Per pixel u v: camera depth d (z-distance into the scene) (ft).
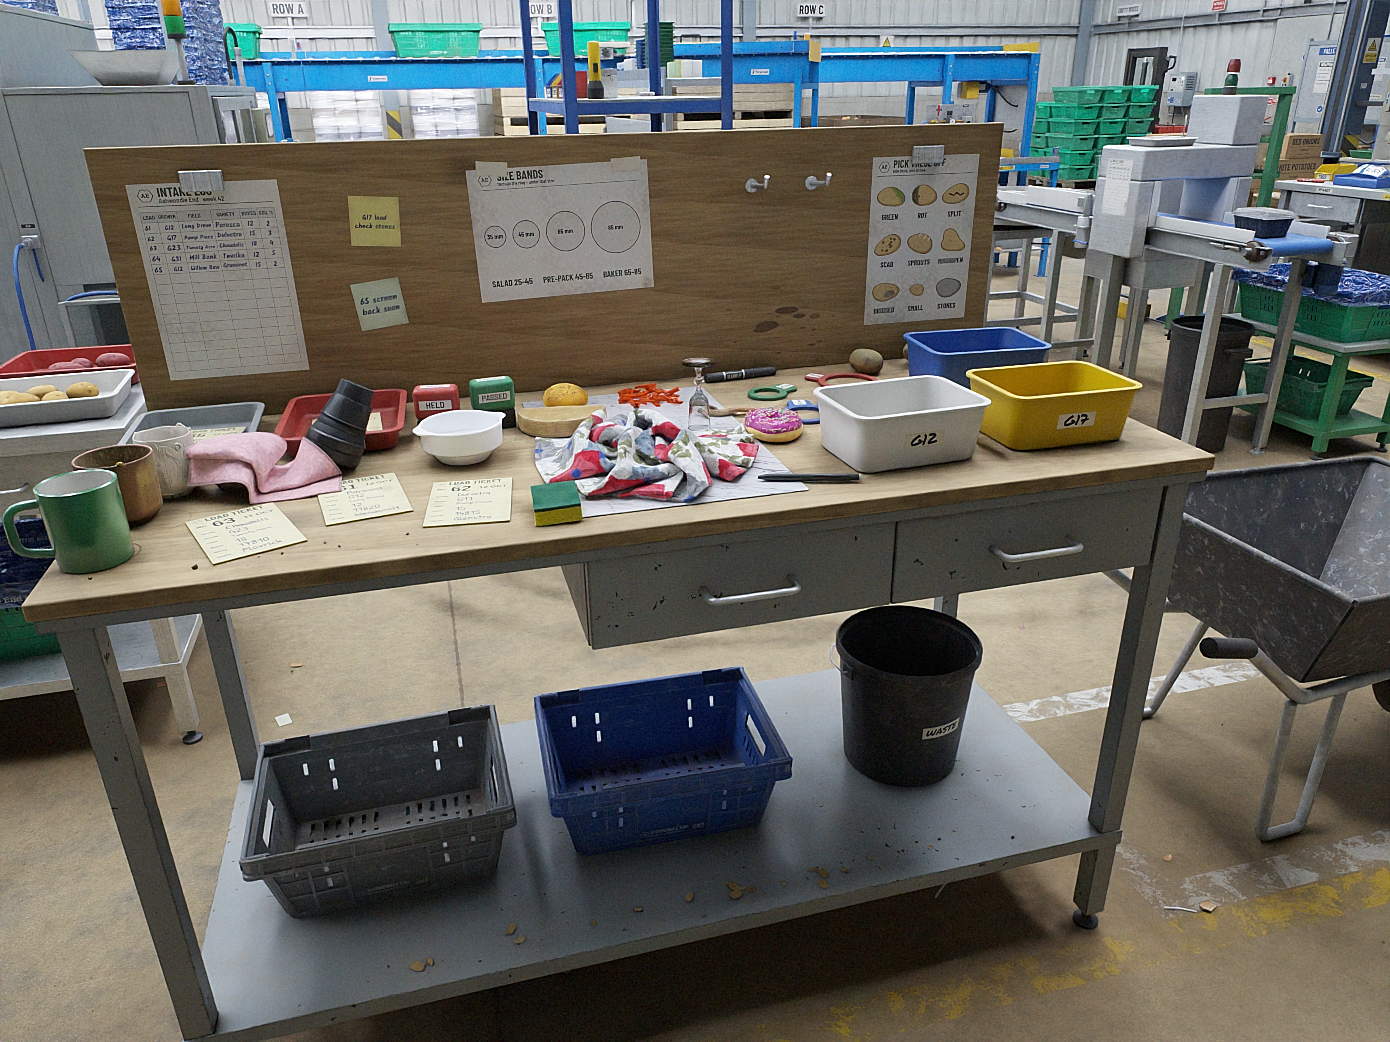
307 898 4.958
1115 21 52.496
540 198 5.315
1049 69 54.600
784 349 6.030
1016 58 24.653
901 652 6.311
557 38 21.837
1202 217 13.406
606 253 5.521
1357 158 20.836
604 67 21.943
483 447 4.526
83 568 3.605
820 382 5.724
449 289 5.373
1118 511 4.631
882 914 5.905
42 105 10.394
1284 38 42.516
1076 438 4.687
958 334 5.751
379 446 4.782
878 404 4.810
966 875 5.304
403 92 46.637
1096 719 7.679
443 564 3.757
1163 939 5.705
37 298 11.061
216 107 10.977
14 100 10.314
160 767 7.316
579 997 5.405
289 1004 4.537
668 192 5.485
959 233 6.041
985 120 26.861
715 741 6.193
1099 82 54.249
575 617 9.294
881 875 5.218
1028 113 25.006
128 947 5.772
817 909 5.101
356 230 5.135
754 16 49.272
